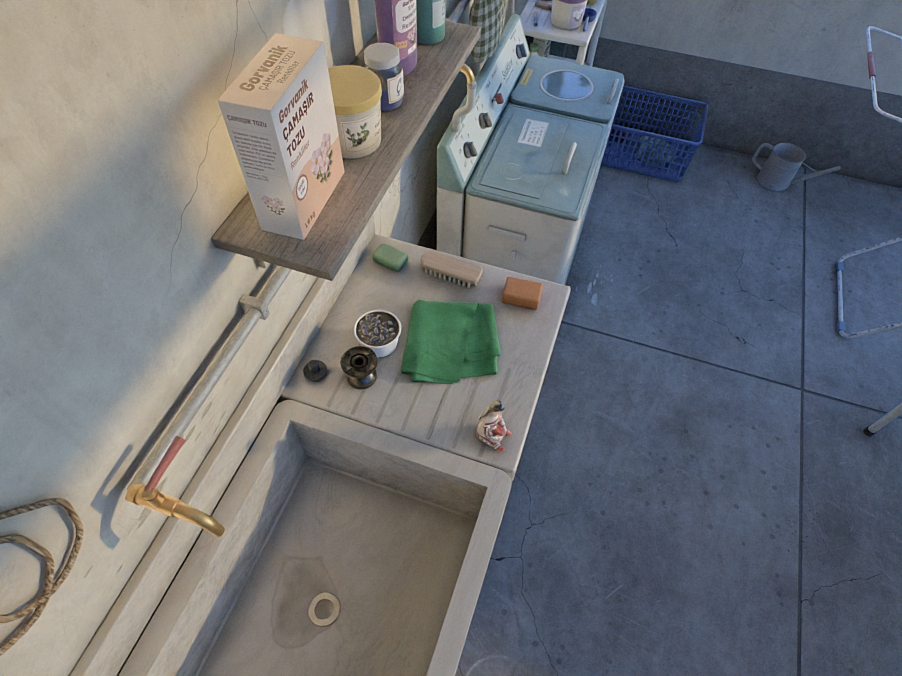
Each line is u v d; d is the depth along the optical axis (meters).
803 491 2.067
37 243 0.639
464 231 1.893
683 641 1.792
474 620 1.816
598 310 2.502
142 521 0.974
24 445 0.699
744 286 2.589
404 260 1.491
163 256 0.837
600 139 1.883
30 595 0.779
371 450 1.242
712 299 2.545
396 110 1.121
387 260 1.484
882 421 2.110
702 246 2.720
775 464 2.120
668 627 1.813
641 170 2.974
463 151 1.726
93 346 0.759
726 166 3.041
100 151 0.683
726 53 2.746
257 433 1.235
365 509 1.367
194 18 0.763
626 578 1.892
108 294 0.758
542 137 1.883
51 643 0.846
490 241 1.872
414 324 1.377
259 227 0.942
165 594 1.113
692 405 2.251
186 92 0.787
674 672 1.745
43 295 0.665
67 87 0.619
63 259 0.677
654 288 2.574
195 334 0.965
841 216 2.846
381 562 1.301
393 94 1.088
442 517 1.359
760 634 1.806
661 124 3.083
